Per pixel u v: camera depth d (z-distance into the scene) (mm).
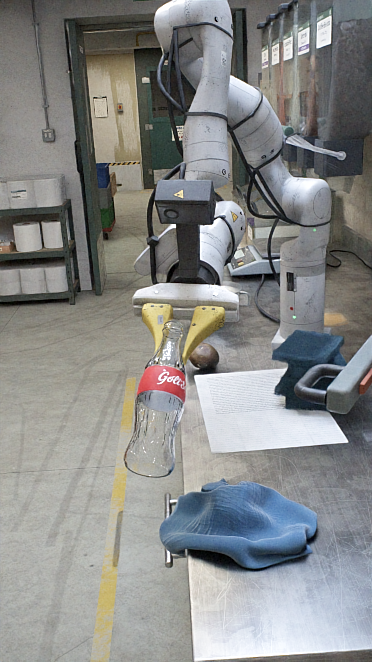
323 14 1265
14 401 3243
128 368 3572
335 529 776
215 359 1256
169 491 2411
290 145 1672
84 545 2139
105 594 1917
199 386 1188
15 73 4613
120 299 4871
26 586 1969
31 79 4630
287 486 867
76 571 2020
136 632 1772
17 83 4636
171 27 963
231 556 727
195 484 884
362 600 664
